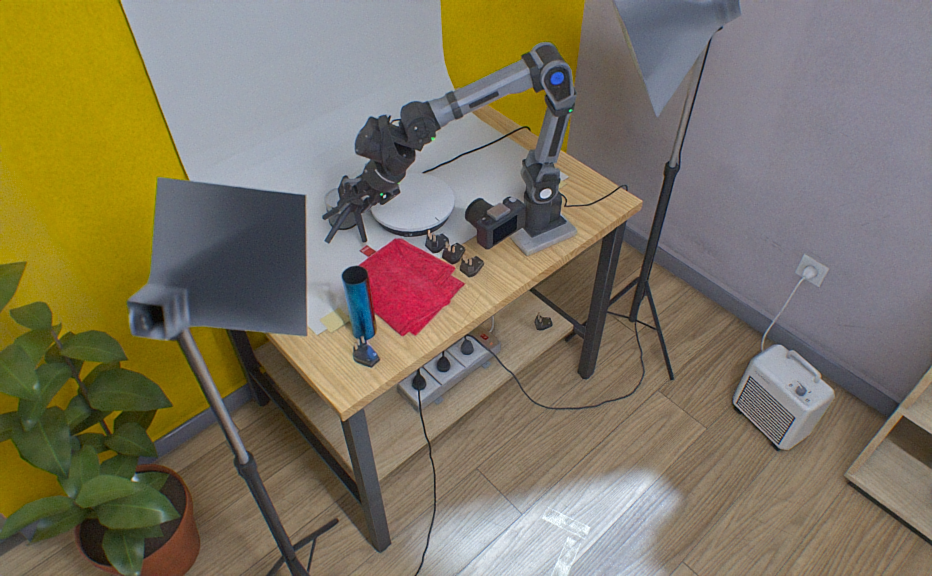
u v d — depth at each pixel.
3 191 1.362
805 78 1.865
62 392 1.715
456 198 1.740
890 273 1.961
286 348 1.421
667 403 2.221
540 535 1.925
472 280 1.556
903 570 1.873
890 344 2.074
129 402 1.429
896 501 1.922
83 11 1.287
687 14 1.494
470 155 1.858
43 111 1.333
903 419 2.100
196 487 2.006
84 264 1.567
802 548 1.910
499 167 1.826
